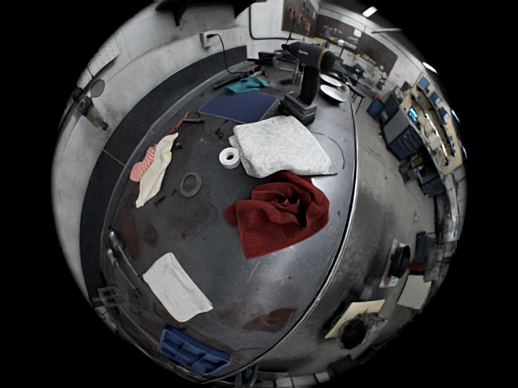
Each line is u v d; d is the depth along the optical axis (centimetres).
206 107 39.3
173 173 29.7
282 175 25.0
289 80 47.6
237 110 37.9
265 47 76.9
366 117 182.2
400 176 130.3
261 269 22.0
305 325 63.7
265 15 35.1
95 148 14.3
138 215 24.7
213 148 32.4
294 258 22.8
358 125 165.8
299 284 20.4
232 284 20.5
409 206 107.8
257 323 16.1
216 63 50.2
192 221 25.4
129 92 19.5
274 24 52.6
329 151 32.7
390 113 132.9
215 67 52.2
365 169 131.4
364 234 100.9
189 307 16.2
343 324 40.7
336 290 79.6
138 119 30.7
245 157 25.6
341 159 31.8
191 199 27.2
